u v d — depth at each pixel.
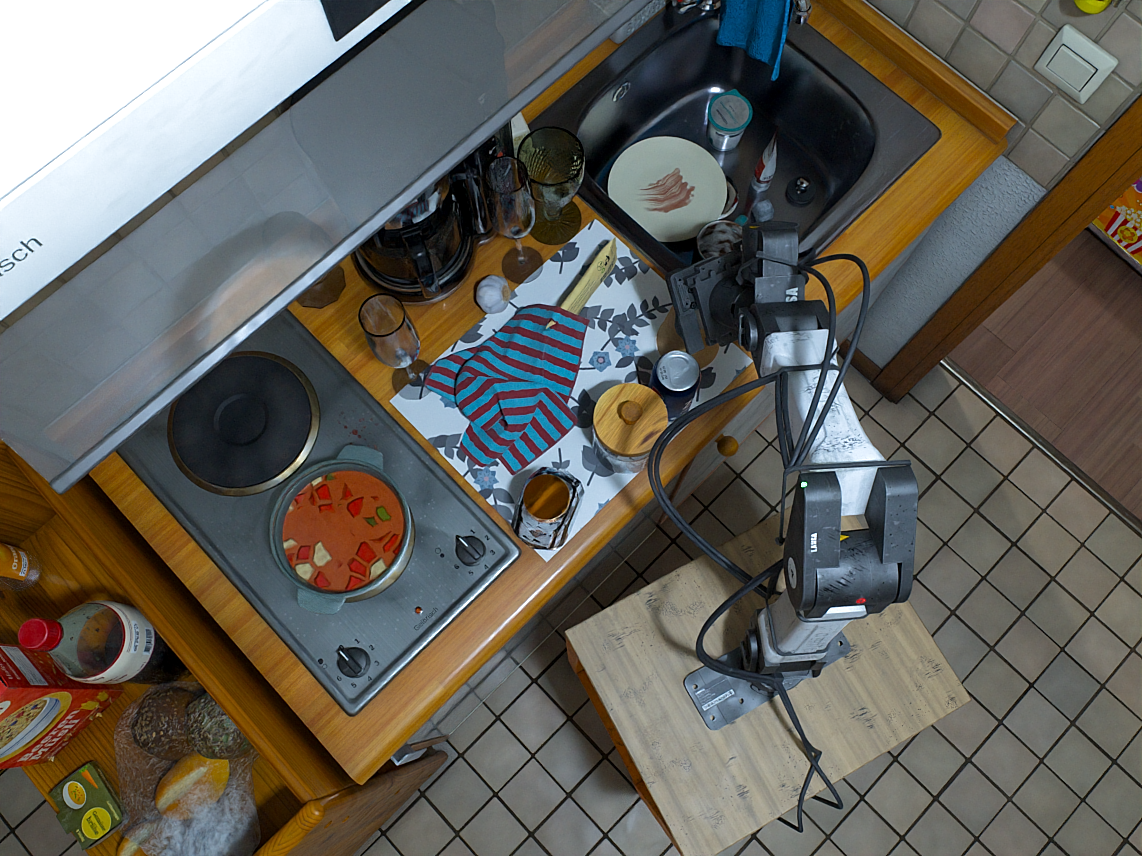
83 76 0.385
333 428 1.210
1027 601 2.003
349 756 1.101
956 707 1.103
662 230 1.451
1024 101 1.269
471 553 1.132
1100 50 1.126
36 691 0.996
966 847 1.868
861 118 1.357
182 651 1.013
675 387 1.104
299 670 1.129
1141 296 2.202
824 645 0.918
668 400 1.127
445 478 1.189
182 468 1.191
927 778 1.904
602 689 1.109
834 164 1.464
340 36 0.460
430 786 1.900
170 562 1.165
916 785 1.900
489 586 1.155
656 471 0.941
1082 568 2.023
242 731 0.992
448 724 1.627
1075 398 2.131
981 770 1.909
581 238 1.288
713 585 1.143
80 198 0.415
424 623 1.141
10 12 0.364
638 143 1.482
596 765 1.911
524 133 1.225
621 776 1.905
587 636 1.126
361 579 1.101
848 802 1.891
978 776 1.905
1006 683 1.956
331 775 1.083
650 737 1.094
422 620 1.142
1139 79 1.120
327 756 1.134
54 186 0.400
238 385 1.217
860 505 0.767
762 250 0.911
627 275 1.273
